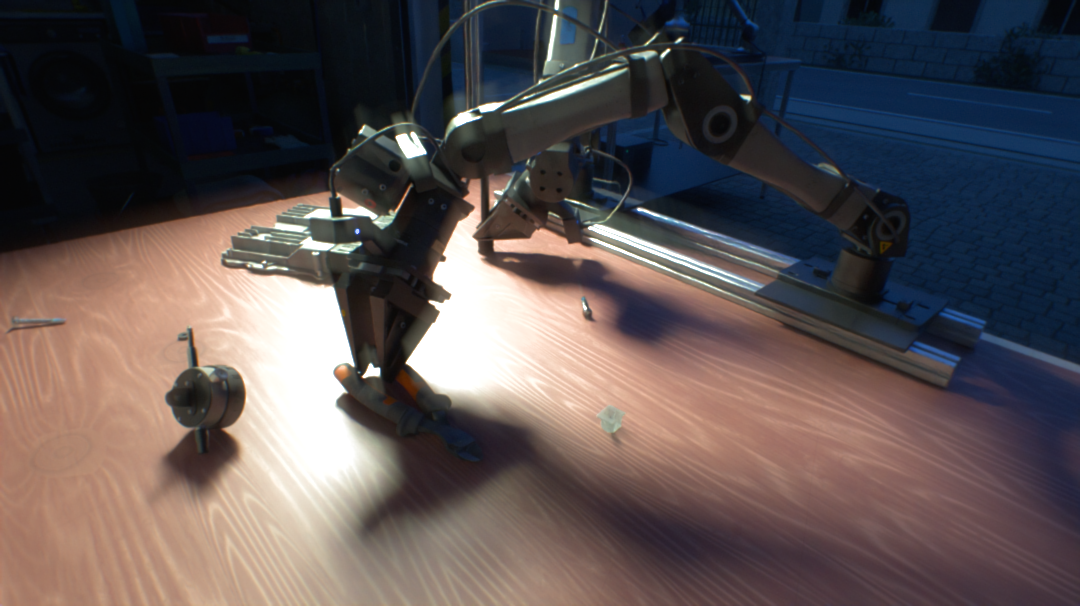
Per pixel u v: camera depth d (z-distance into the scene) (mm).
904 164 4862
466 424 551
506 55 2732
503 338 692
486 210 883
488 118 539
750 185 4063
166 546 416
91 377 588
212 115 2262
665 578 412
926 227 3412
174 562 405
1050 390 645
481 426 549
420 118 2838
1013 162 5133
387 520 447
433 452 515
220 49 2222
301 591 391
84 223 2882
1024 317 2424
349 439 525
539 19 642
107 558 405
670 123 622
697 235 959
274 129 2572
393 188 565
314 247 807
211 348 645
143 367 608
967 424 584
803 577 418
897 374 660
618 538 441
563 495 477
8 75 2323
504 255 913
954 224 3492
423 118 2855
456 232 992
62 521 431
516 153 565
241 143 2321
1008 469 528
